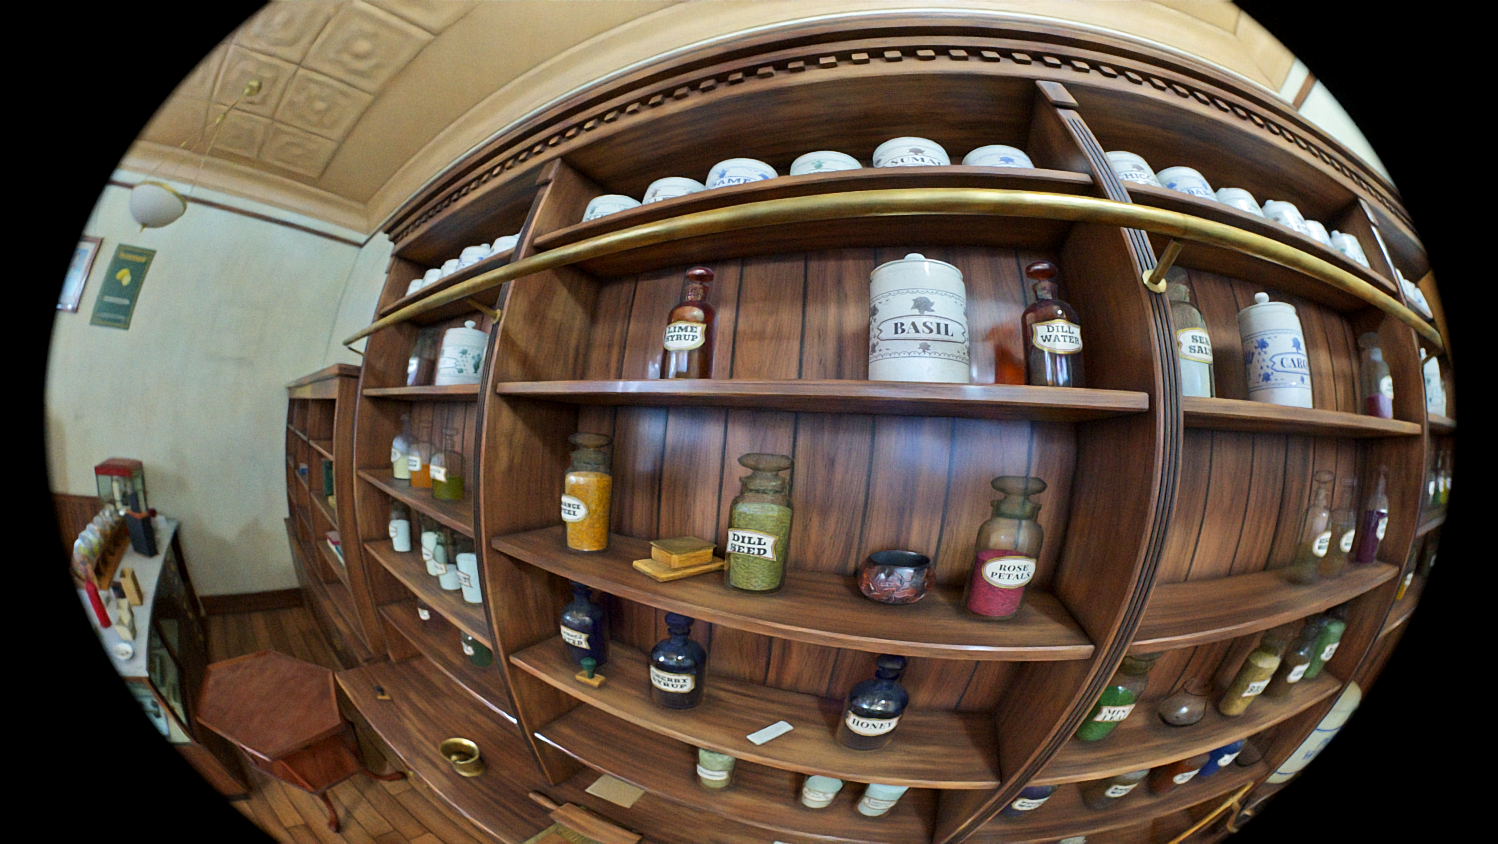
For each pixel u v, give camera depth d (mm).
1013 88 269
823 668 482
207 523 883
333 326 1924
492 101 1074
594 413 667
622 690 456
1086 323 360
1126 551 236
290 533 1365
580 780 504
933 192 223
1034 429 420
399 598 856
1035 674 315
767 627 339
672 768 446
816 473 519
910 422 481
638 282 661
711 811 330
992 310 449
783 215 270
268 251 1198
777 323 558
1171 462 210
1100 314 320
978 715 371
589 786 488
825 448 518
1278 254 100
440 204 679
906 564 441
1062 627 273
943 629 311
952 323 342
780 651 509
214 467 1023
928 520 460
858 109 394
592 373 678
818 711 432
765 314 566
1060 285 412
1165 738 151
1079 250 340
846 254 528
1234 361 291
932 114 374
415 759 369
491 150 546
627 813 412
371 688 569
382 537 851
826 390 341
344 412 814
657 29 770
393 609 793
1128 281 246
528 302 549
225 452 1126
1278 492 233
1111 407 248
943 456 462
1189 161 236
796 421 534
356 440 799
